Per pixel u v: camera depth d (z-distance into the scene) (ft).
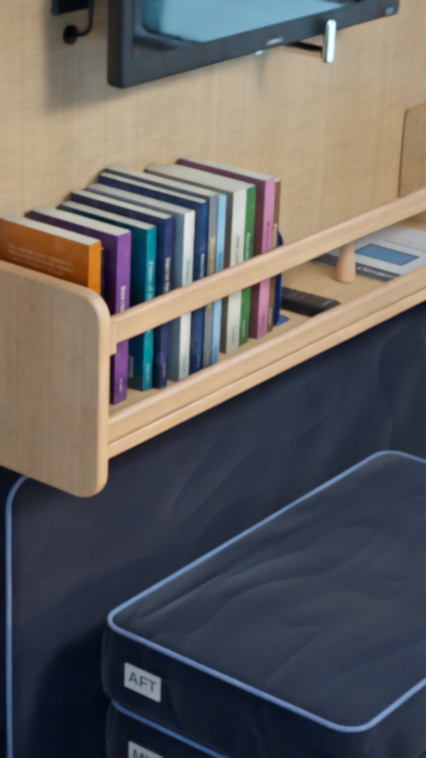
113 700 6.909
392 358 8.494
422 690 6.480
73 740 7.244
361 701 6.326
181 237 6.550
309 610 6.835
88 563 7.005
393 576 7.090
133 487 7.099
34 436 6.367
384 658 6.568
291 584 7.003
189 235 6.562
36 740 7.051
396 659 6.571
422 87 8.576
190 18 6.492
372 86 8.214
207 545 7.635
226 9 6.649
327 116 7.982
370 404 8.439
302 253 6.952
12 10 6.209
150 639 6.669
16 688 6.871
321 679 6.433
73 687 7.144
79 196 6.665
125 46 6.249
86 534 6.940
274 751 6.379
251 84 7.455
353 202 8.357
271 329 7.271
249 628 6.719
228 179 6.960
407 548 7.300
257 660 6.542
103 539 7.037
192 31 6.522
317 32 7.171
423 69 8.538
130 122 6.890
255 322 7.170
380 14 7.508
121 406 6.561
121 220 6.513
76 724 7.232
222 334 7.022
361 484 7.846
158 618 6.781
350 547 7.290
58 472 6.347
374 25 8.088
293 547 7.280
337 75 7.957
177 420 6.549
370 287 7.787
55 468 6.350
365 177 8.382
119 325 6.147
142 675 6.672
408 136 8.520
